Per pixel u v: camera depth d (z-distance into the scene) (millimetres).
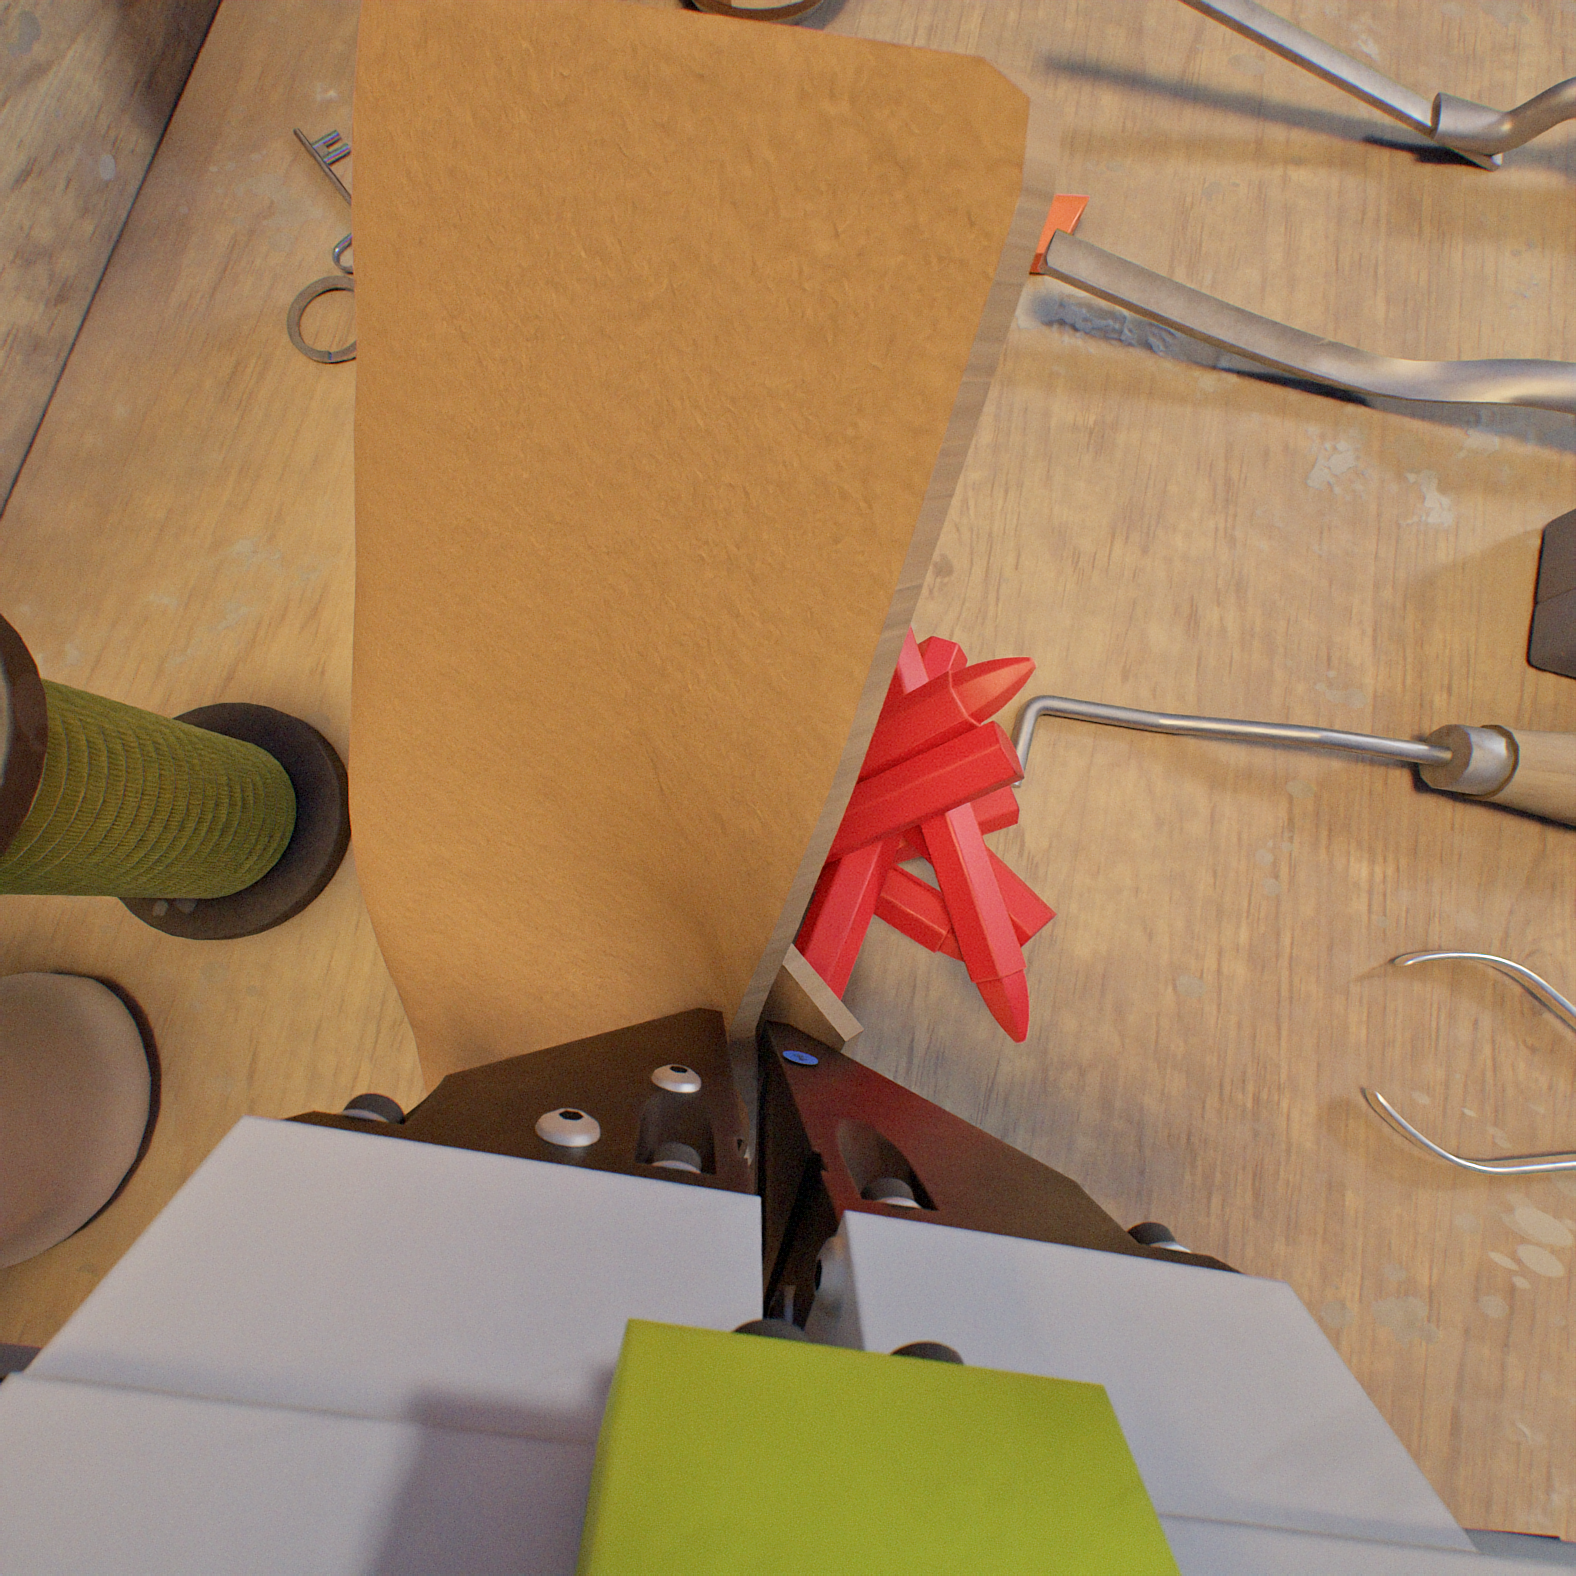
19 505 245
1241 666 239
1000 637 240
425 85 95
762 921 99
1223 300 260
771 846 93
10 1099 177
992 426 252
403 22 95
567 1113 75
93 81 242
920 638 240
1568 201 268
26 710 129
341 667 237
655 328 80
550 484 105
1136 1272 69
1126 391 254
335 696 235
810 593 76
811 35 57
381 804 172
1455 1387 205
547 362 96
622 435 90
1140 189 268
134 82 254
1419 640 241
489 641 132
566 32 75
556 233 86
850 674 75
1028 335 258
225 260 260
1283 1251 211
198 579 241
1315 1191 213
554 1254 58
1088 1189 213
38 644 237
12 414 240
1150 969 223
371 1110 70
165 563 242
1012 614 241
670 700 102
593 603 108
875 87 55
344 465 248
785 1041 122
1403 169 270
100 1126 199
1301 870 228
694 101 67
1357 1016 221
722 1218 64
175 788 178
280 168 267
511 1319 53
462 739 150
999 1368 58
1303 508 248
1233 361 257
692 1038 113
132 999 219
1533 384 233
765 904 97
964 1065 218
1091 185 268
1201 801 232
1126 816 231
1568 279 263
